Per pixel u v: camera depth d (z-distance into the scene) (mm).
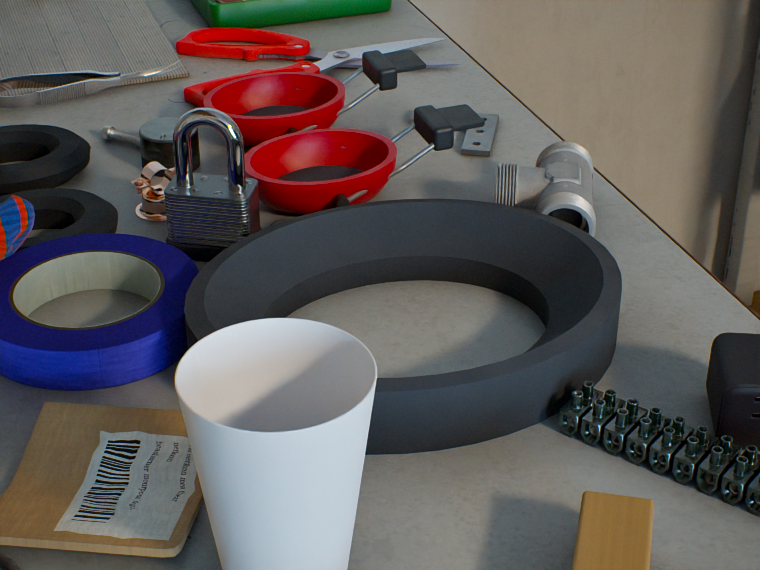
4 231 735
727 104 1948
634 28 1832
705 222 2043
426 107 876
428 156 919
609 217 847
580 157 844
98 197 825
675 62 1882
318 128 919
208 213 783
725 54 1904
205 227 788
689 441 621
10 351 686
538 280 747
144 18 1133
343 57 1046
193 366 536
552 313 720
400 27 1124
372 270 773
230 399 558
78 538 578
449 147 858
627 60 1853
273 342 556
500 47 1776
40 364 683
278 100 965
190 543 594
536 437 658
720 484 620
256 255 740
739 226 2015
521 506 615
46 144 900
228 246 792
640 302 762
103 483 621
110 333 691
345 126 959
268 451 494
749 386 630
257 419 568
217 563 583
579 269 732
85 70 1007
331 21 1135
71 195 827
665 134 1937
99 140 940
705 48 1887
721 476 617
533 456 646
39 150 906
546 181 816
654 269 793
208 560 585
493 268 766
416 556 587
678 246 817
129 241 771
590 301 698
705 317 749
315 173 866
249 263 735
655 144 1939
